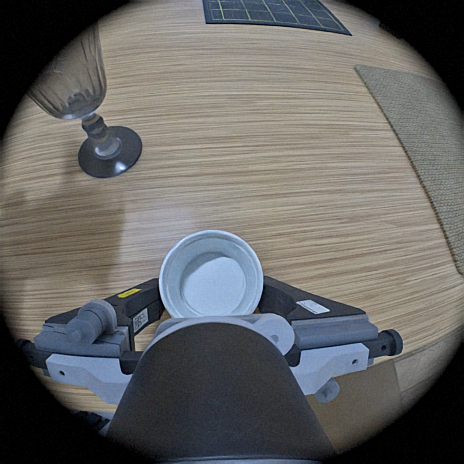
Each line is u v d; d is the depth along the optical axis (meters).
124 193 0.220
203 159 0.242
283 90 0.296
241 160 0.247
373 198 0.246
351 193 0.245
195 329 0.065
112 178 0.224
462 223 0.244
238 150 0.251
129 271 0.194
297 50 0.339
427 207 0.251
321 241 0.221
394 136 0.288
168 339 0.064
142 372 0.053
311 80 0.311
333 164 0.257
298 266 0.210
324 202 0.238
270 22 0.365
